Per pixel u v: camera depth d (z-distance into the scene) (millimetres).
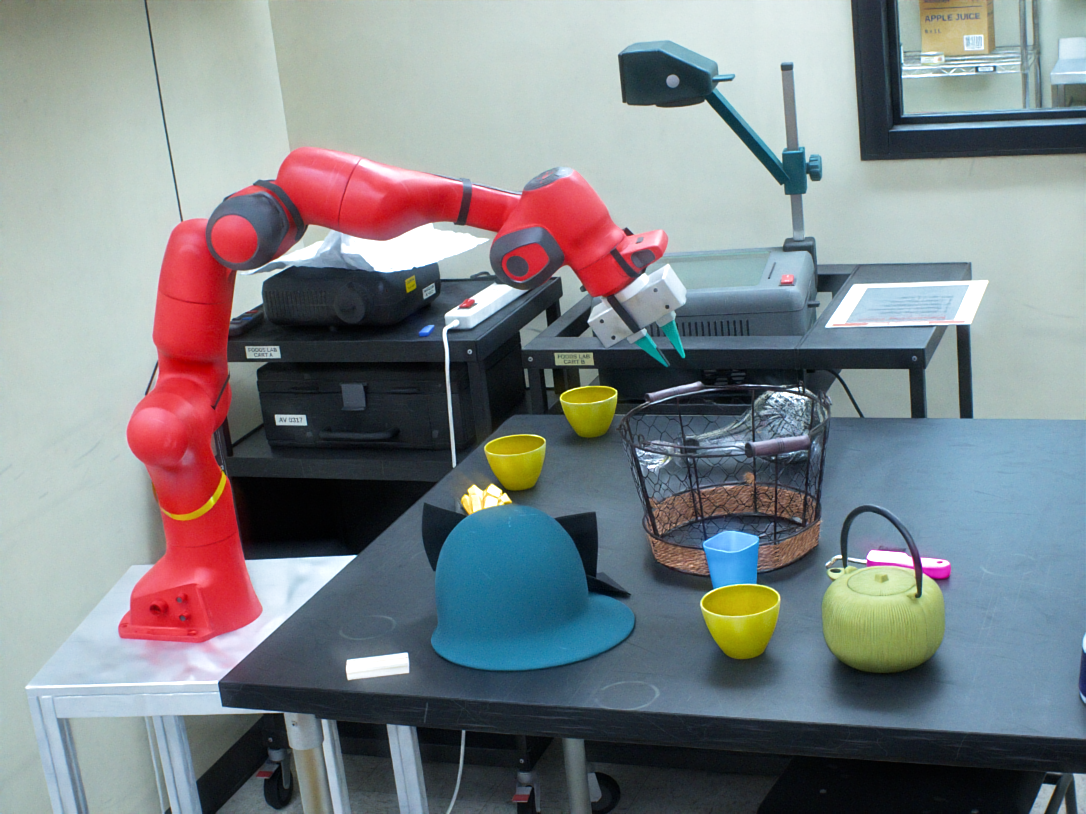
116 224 3556
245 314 3687
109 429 3544
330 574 2964
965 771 2870
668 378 3465
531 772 3678
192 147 3810
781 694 2214
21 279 3278
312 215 2557
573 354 3383
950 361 3836
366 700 2345
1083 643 2103
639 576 2605
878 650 2193
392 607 2594
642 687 2273
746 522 2755
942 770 2883
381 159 4128
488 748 3686
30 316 3304
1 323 3226
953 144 3670
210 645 2745
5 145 3227
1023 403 3812
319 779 2497
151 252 3673
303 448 3684
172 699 2644
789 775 2911
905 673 2230
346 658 2447
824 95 3739
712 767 3579
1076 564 2478
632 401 3530
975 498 2746
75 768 2735
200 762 3869
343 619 2572
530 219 2492
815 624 2391
